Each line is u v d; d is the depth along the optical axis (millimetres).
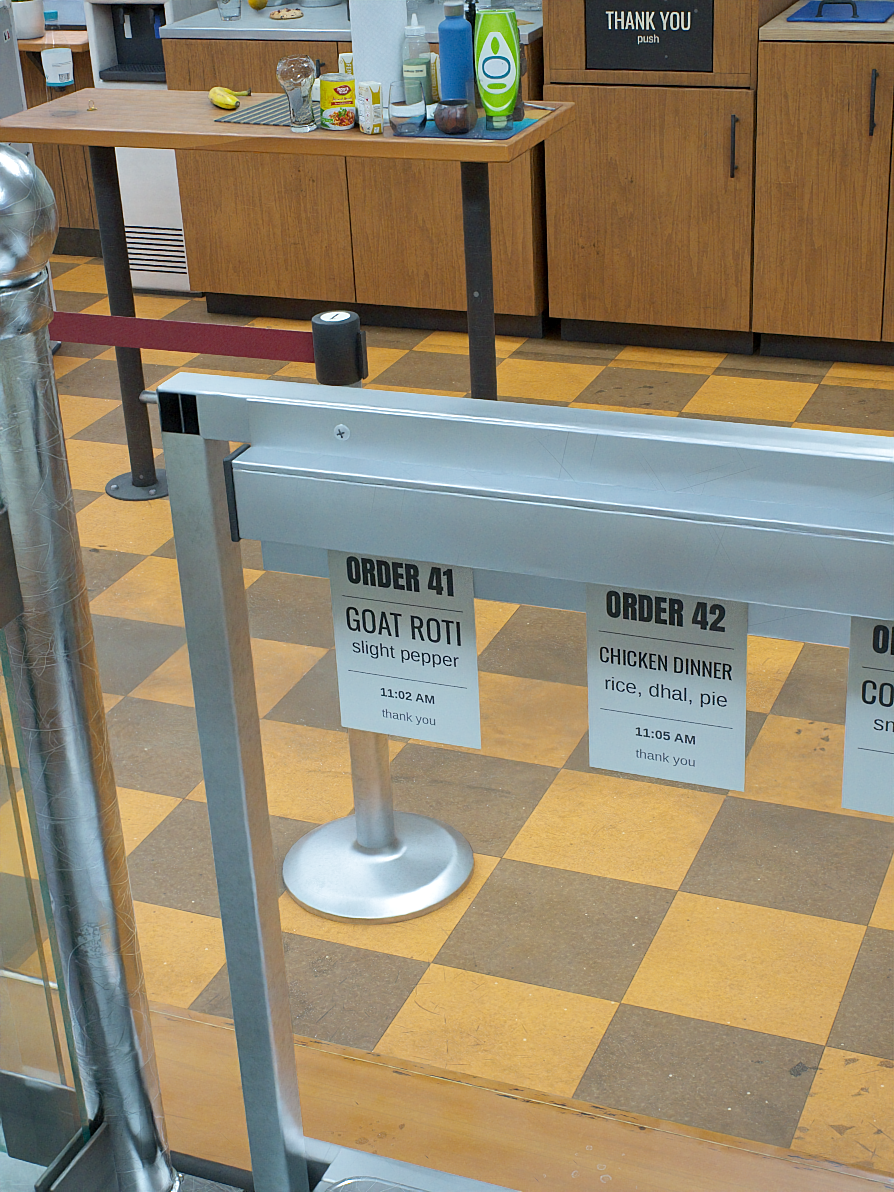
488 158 3806
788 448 807
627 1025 2761
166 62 5659
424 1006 2825
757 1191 1237
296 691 3736
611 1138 1289
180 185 5820
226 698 989
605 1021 2772
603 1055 2704
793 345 5362
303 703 3692
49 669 1008
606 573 841
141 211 6164
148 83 5957
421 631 917
